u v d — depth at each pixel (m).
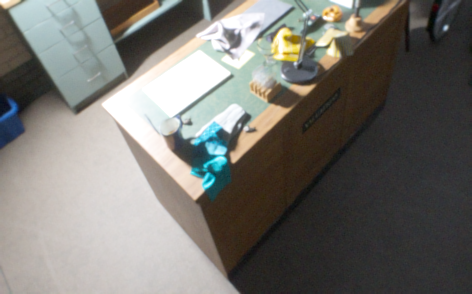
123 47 3.226
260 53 1.630
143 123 1.454
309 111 1.542
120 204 2.155
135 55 3.119
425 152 2.072
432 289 1.615
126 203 2.153
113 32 2.727
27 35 2.214
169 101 1.496
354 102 1.897
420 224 1.810
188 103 1.471
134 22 2.818
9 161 2.523
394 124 2.233
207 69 1.594
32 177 2.396
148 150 1.357
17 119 2.600
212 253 1.648
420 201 1.888
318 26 1.696
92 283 1.867
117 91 2.841
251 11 1.841
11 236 2.124
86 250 1.993
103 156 2.422
